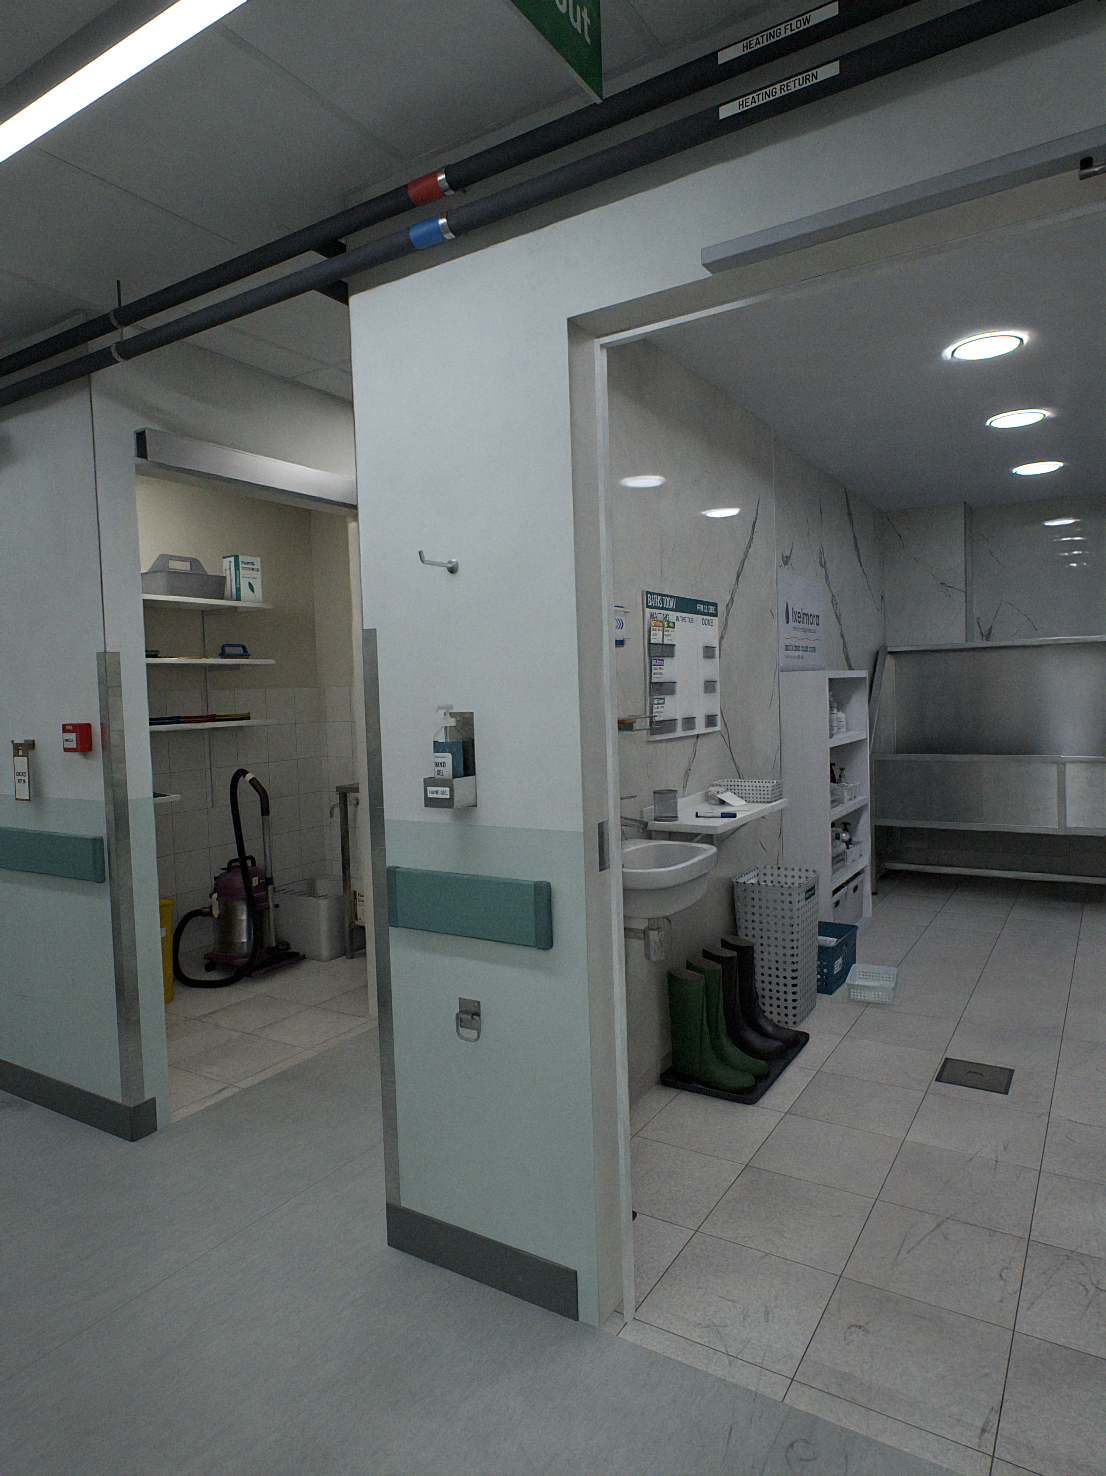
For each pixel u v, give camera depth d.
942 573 6.084
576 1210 1.905
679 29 1.593
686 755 3.280
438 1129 2.098
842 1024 3.516
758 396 3.650
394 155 1.935
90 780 2.775
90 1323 1.959
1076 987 3.842
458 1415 1.676
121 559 2.739
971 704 5.943
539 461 1.847
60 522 2.781
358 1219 2.315
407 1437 1.630
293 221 2.192
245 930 4.369
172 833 4.394
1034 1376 1.724
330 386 3.365
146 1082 2.803
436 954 2.071
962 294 2.739
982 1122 2.709
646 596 2.980
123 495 2.745
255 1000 4.025
